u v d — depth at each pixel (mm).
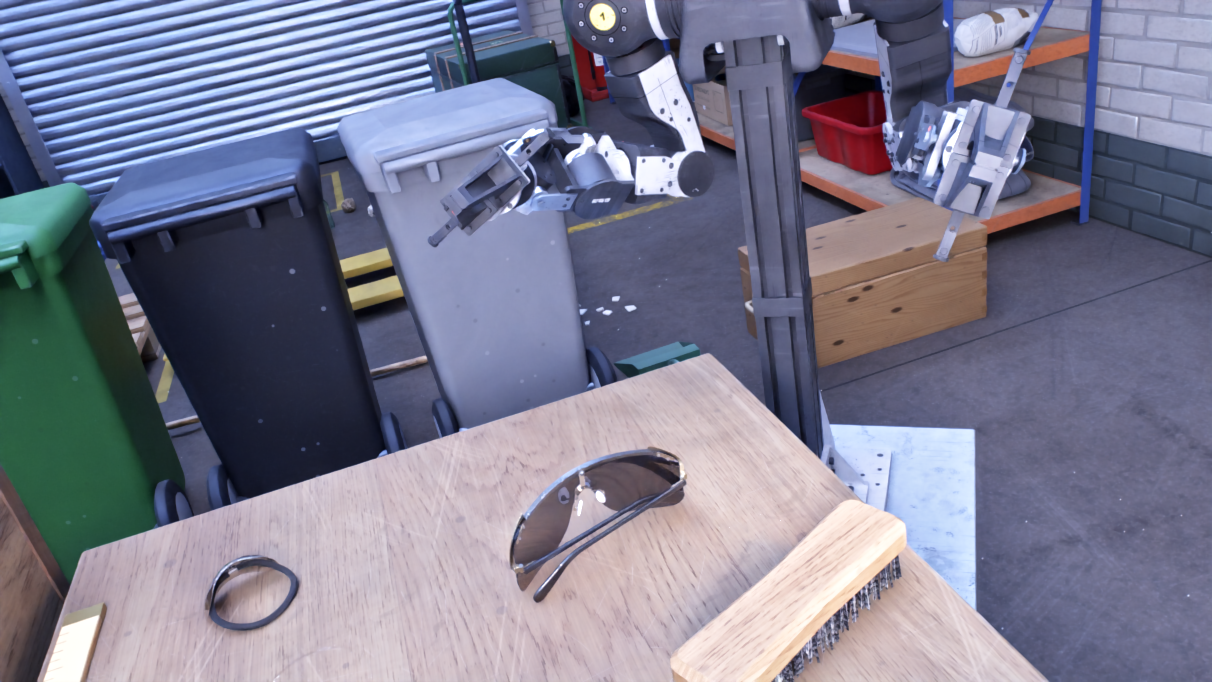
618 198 1061
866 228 2613
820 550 557
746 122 1024
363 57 5821
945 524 1185
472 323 2253
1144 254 2761
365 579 685
